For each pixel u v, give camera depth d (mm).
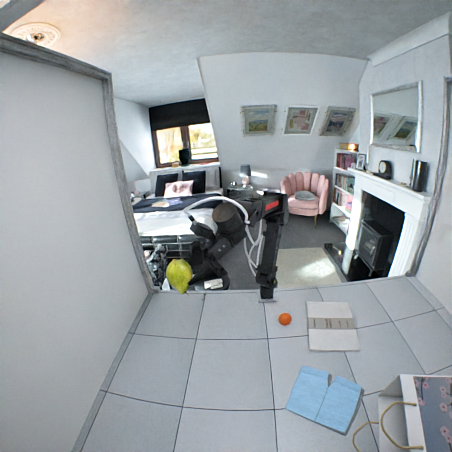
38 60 301
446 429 190
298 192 3416
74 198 517
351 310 745
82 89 493
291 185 3665
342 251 2491
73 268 502
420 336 538
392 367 475
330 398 442
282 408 450
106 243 673
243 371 579
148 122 3815
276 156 3424
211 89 2147
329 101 2207
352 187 2650
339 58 1608
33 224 372
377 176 1767
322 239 2943
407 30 815
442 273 648
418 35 799
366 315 703
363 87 1797
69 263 488
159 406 473
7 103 260
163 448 358
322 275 2174
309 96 2176
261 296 874
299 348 632
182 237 2096
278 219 770
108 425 398
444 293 624
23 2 145
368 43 1182
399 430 294
